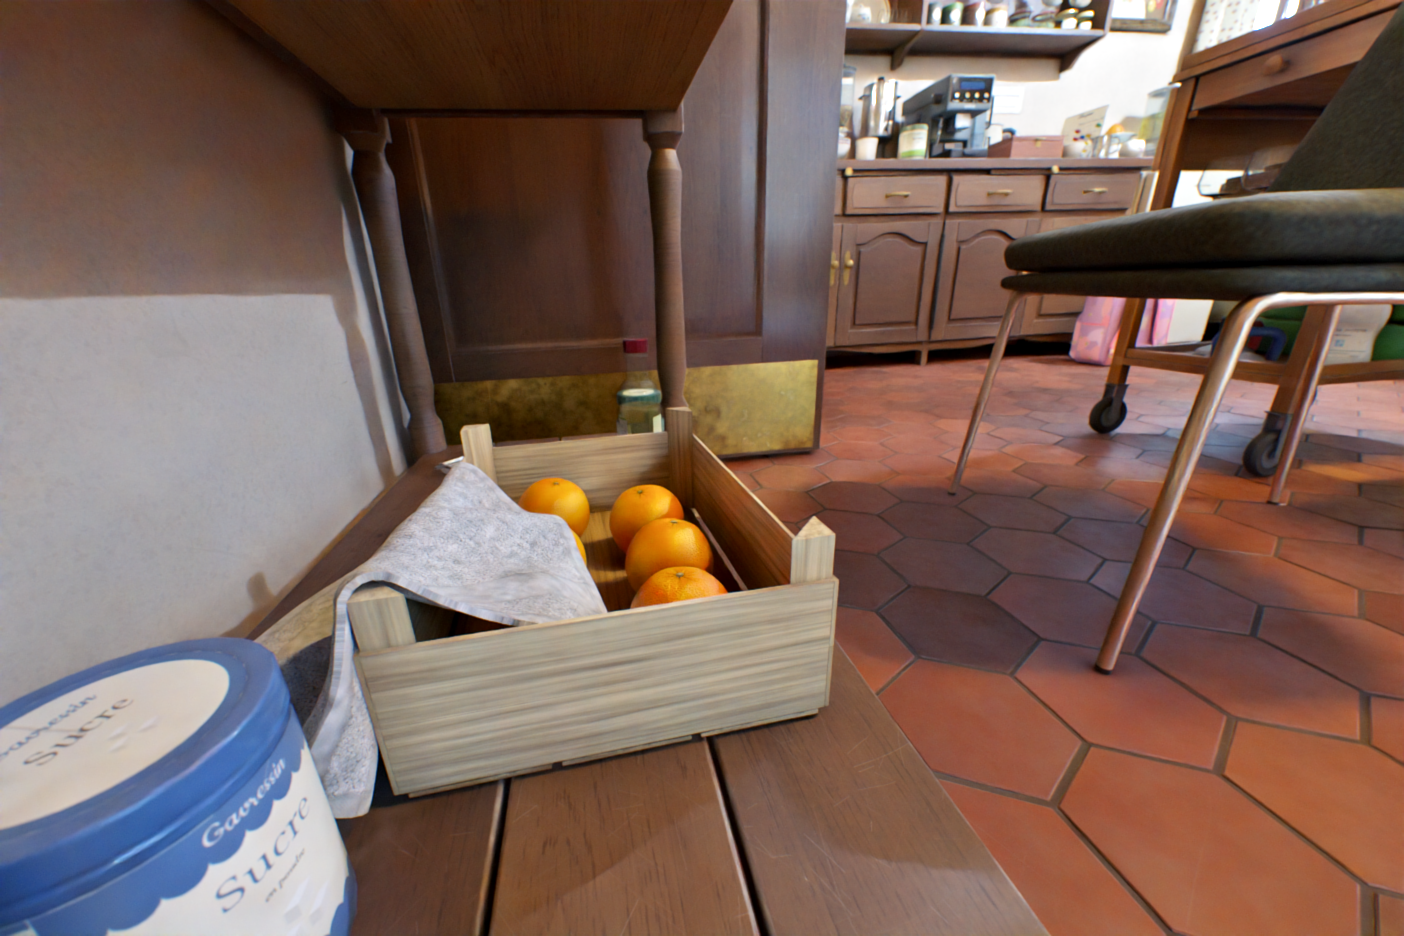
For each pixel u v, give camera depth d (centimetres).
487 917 24.4
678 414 60.6
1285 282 43.8
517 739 28.9
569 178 104.0
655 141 83.2
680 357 95.0
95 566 35.4
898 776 29.2
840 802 27.8
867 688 35.5
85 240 36.8
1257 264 47.4
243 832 17.6
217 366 48.7
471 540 37.8
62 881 14.2
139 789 15.3
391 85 67.3
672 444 62.4
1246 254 44.8
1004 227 239.6
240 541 49.6
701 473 58.2
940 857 25.0
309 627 43.9
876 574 77.5
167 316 43.4
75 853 14.1
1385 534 82.8
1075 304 258.6
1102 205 243.8
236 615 48.2
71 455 34.4
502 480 59.9
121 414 38.3
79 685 19.7
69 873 14.1
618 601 45.4
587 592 38.9
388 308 84.8
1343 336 106.5
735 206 110.7
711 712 31.2
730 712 31.5
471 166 100.7
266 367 56.0
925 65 260.5
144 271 41.5
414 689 26.5
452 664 26.5
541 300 110.8
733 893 23.9
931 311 247.2
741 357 121.0
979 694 54.5
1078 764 46.5
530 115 80.8
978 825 41.5
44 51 35.1
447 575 34.1
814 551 29.3
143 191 42.1
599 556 53.2
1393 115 63.6
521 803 28.5
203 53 50.7
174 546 42.0
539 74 65.8
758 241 113.8
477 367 112.5
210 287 48.7
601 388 118.1
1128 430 141.6
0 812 14.8
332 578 52.5
